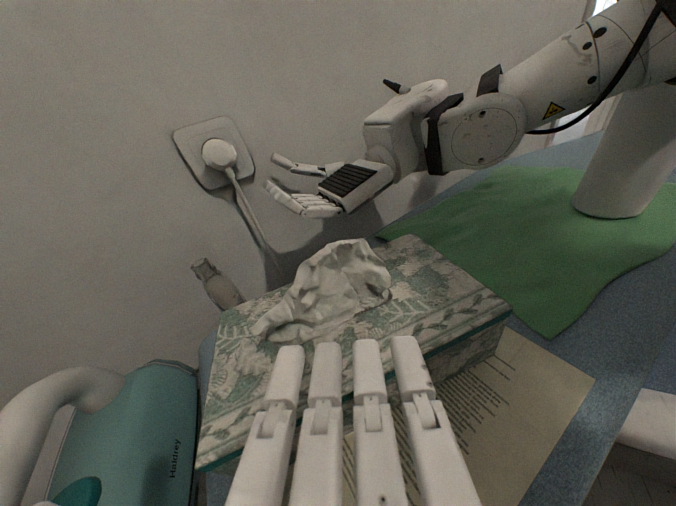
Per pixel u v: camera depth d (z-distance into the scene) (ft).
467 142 0.841
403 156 0.919
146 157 0.878
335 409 0.278
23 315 0.868
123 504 0.527
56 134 0.732
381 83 1.296
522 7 1.663
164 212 0.985
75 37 0.675
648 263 0.845
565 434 0.546
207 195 1.049
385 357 0.541
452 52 1.482
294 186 1.267
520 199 1.367
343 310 0.624
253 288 1.397
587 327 0.723
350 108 1.257
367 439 0.239
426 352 0.529
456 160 0.908
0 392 0.924
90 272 0.929
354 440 0.244
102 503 0.514
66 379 0.620
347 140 1.329
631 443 1.527
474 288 0.636
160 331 1.190
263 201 1.206
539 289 0.869
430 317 0.597
